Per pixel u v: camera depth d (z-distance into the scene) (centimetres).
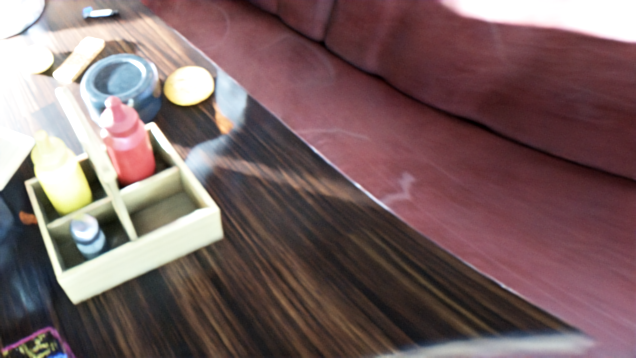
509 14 75.2
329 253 52.4
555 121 77.3
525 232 76.2
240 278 53.8
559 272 73.0
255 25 123.4
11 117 87.6
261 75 110.8
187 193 61.8
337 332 47.6
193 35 129.9
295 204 57.4
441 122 89.3
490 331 46.0
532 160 82.3
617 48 70.9
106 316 56.2
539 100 77.3
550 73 75.4
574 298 71.3
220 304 52.7
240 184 61.8
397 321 47.1
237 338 49.8
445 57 83.2
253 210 58.7
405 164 86.0
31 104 88.1
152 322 53.9
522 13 74.4
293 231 55.3
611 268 73.1
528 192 79.5
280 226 56.2
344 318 48.1
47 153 56.1
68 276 54.1
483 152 84.3
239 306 51.8
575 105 75.3
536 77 76.7
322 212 55.6
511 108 80.1
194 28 131.8
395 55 91.0
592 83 73.4
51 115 83.9
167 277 56.8
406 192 82.7
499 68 79.2
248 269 54.1
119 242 61.3
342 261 51.5
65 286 55.2
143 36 90.2
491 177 81.6
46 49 94.2
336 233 53.6
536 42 75.4
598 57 72.1
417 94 89.8
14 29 106.2
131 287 57.5
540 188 79.6
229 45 121.8
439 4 80.7
